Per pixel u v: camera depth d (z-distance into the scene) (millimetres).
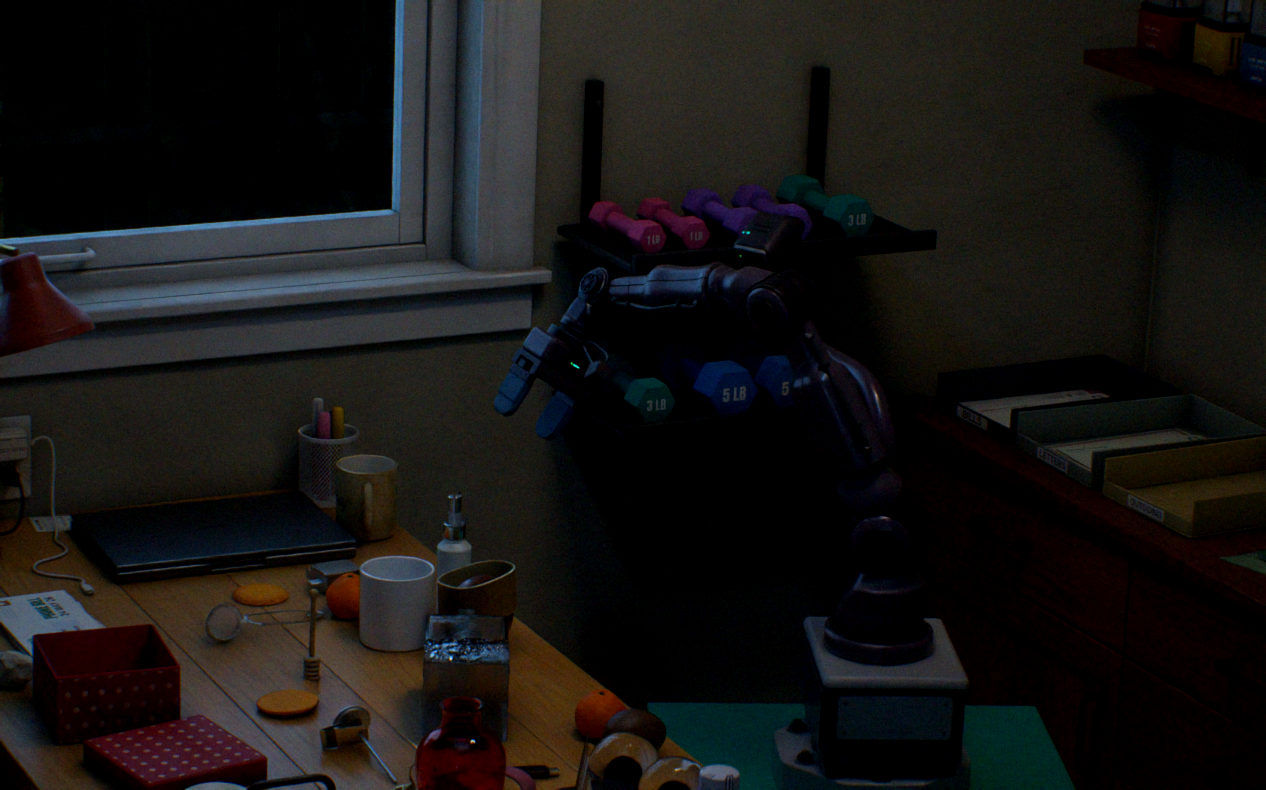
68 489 4469
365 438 4650
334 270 4624
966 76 4940
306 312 4542
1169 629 4444
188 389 4509
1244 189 4966
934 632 4049
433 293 4600
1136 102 5092
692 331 4844
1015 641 4802
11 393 4395
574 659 4903
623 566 4898
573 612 4881
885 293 4978
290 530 4362
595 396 4710
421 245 4694
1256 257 4955
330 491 4594
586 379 4042
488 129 4597
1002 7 4936
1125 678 4547
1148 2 4866
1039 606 4729
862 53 4847
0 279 4426
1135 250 5166
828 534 5048
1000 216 5035
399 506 4703
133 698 3726
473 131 4614
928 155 4947
